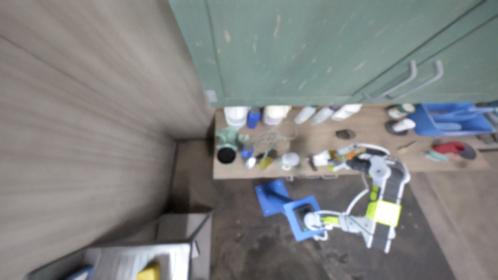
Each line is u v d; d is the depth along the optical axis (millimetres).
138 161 1104
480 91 430
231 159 691
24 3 391
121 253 698
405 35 243
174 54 568
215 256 1374
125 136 985
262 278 1314
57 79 621
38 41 497
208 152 1803
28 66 536
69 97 663
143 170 1158
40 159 560
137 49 541
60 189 619
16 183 498
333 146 936
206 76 319
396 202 406
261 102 440
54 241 593
